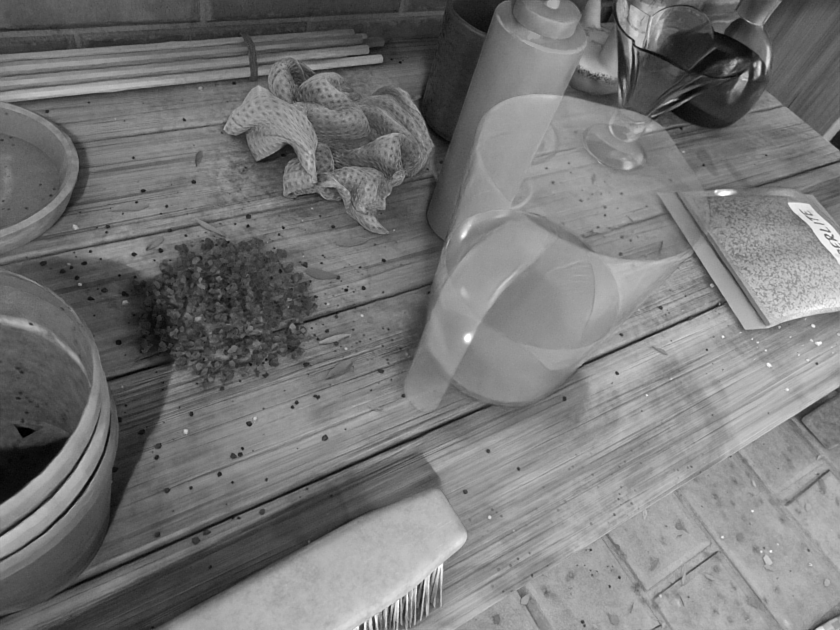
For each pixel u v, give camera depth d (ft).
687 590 1.928
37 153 1.312
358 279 1.346
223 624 0.716
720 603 1.928
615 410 1.299
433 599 0.983
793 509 2.208
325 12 2.013
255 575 0.767
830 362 1.555
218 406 1.092
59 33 1.674
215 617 0.719
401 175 1.426
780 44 2.765
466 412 1.217
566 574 1.864
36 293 0.713
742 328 1.553
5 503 0.552
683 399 1.363
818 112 2.710
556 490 1.153
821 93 2.680
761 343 1.536
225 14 1.852
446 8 1.478
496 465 1.154
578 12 1.116
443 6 2.232
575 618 1.791
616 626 1.806
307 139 1.340
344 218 1.448
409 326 1.302
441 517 0.863
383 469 1.095
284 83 1.490
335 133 1.498
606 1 2.654
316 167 1.427
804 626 1.948
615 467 1.214
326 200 1.469
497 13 1.119
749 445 2.337
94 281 1.184
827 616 1.995
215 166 1.449
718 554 2.029
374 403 1.171
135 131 1.457
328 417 1.130
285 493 1.047
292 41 1.699
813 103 2.717
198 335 1.163
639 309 1.504
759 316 1.568
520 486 1.140
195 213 1.348
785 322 1.607
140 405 1.059
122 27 1.744
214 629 0.711
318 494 1.040
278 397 1.130
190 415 1.069
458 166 1.326
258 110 1.302
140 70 1.518
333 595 0.766
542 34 1.092
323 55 1.758
